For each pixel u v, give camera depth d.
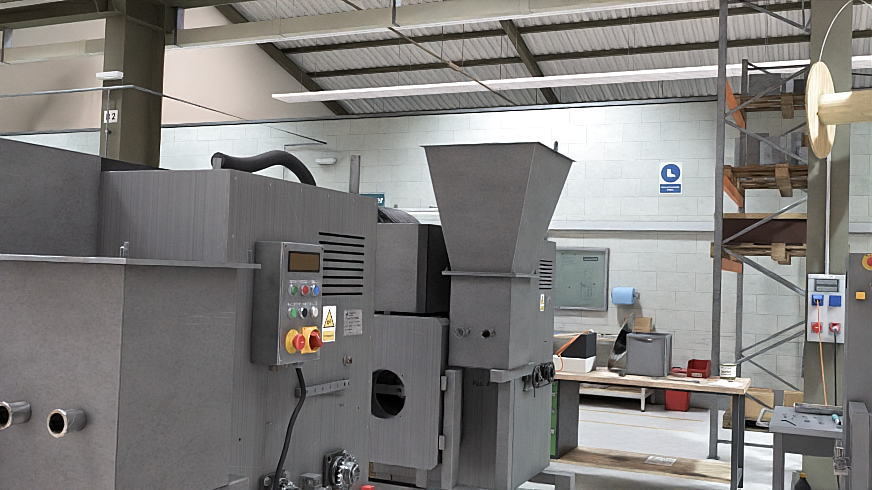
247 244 2.047
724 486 6.809
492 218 4.296
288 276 2.061
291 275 2.073
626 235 11.481
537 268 5.040
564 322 11.774
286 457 2.215
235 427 2.017
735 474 6.084
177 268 1.670
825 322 6.545
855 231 10.304
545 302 5.203
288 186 2.202
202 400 1.745
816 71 6.270
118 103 9.724
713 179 11.057
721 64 7.992
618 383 6.402
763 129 10.837
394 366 4.454
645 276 11.354
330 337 2.406
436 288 4.682
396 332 4.458
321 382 2.367
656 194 11.344
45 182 1.990
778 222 7.915
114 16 9.808
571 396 6.955
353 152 13.255
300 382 2.187
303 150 13.630
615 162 11.585
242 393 2.039
